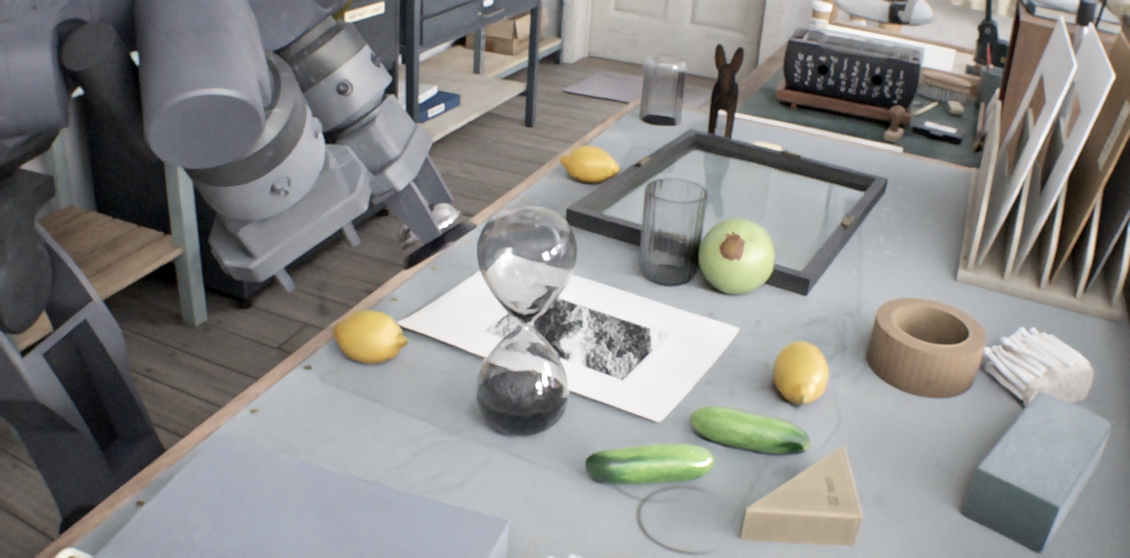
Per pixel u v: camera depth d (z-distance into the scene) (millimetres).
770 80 2370
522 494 762
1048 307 1090
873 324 1030
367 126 891
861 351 980
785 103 2211
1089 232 1086
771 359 958
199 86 480
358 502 684
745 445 816
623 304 1032
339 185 673
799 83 2147
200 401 2345
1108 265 1144
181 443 785
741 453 823
